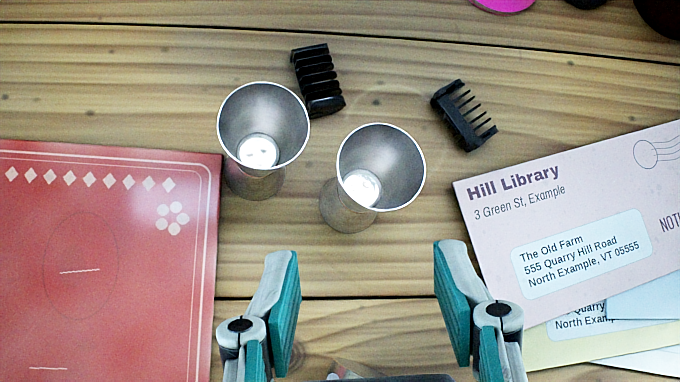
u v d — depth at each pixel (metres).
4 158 0.363
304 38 0.418
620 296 0.410
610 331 0.406
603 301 0.409
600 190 0.422
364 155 0.351
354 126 0.411
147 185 0.374
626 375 0.406
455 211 0.410
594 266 0.408
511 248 0.401
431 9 0.440
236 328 0.205
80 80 0.386
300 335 0.376
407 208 0.405
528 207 0.409
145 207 0.371
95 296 0.355
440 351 0.388
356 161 0.356
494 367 0.175
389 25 0.432
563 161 0.421
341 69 0.418
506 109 0.433
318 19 0.423
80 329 0.350
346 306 0.384
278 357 0.216
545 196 0.413
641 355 0.408
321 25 0.423
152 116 0.389
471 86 0.432
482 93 0.433
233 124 0.335
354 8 0.430
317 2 0.426
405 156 0.334
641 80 0.460
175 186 0.377
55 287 0.352
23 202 0.359
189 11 0.409
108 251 0.362
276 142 0.360
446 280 0.231
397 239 0.399
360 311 0.385
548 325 0.399
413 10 0.438
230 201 0.386
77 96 0.384
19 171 0.363
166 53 0.400
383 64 0.424
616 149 0.431
